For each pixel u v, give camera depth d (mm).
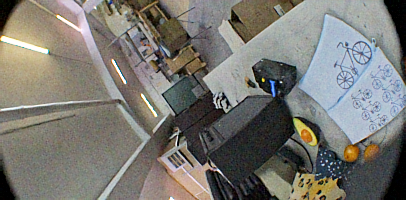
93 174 1051
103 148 1550
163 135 3515
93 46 2455
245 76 453
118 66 4412
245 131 300
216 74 747
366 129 70
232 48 1134
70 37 1756
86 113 1587
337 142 166
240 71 463
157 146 2675
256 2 577
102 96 2351
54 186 415
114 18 5745
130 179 1245
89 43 2424
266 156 310
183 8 2182
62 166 671
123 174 1210
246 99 484
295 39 173
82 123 1384
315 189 154
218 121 472
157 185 2157
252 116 322
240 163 301
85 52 2331
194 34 2730
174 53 2281
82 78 1866
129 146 2277
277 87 226
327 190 115
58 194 401
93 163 1173
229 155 297
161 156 2321
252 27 639
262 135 306
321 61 137
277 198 418
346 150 122
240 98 643
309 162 319
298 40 168
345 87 111
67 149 876
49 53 979
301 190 209
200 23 2091
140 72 6225
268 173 536
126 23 5904
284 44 206
